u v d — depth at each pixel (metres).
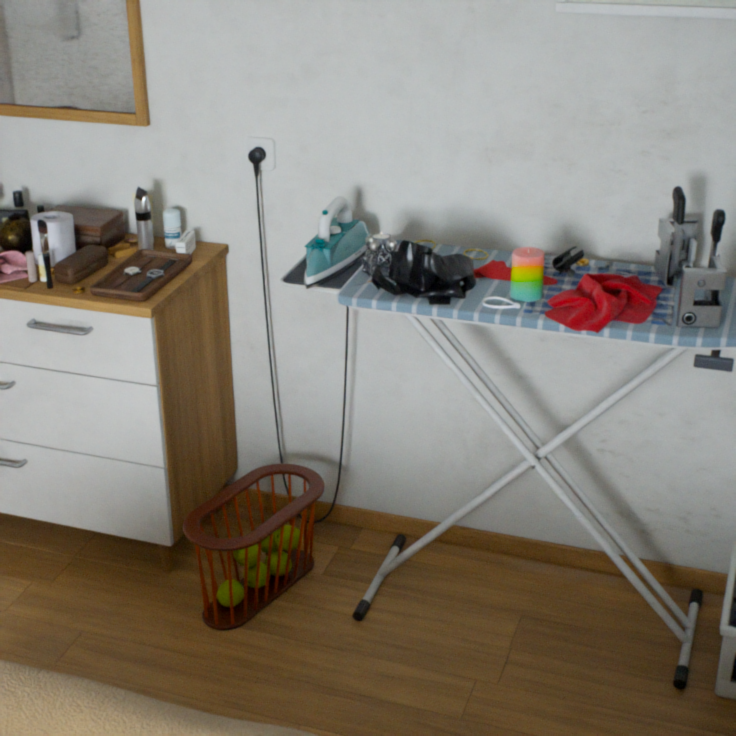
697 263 2.904
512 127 2.922
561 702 2.912
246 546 3.053
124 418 3.172
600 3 2.712
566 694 2.936
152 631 3.197
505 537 3.416
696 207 2.849
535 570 3.369
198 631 3.191
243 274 3.366
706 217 2.850
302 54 3.031
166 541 3.305
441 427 3.351
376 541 3.516
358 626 3.186
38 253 3.219
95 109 3.294
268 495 3.652
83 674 3.060
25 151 3.447
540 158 2.930
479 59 2.880
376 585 3.297
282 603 3.281
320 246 2.905
